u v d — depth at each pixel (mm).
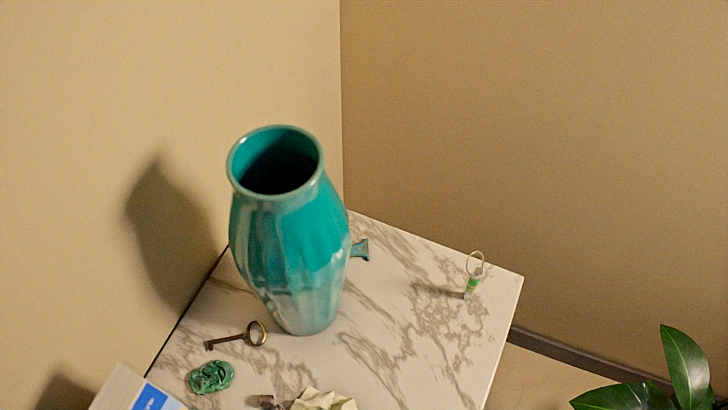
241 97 564
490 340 589
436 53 728
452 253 662
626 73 603
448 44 705
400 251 662
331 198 409
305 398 538
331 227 415
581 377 1310
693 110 587
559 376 1314
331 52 773
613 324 1094
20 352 335
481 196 946
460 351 581
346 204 1182
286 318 515
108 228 414
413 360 574
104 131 368
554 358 1337
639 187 744
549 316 1191
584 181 794
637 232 825
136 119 402
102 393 333
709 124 588
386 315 608
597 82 637
